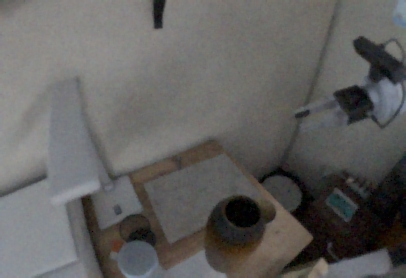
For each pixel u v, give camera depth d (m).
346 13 0.775
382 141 0.851
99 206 0.552
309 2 0.682
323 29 0.856
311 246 1.032
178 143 0.753
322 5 0.738
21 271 0.262
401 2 0.516
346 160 1.092
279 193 1.413
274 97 0.953
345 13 0.780
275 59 0.784
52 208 0.395
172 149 0.753
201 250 0.502
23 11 0.246
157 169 0.713
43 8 0.270
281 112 1.090
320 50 0.956
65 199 0.167
